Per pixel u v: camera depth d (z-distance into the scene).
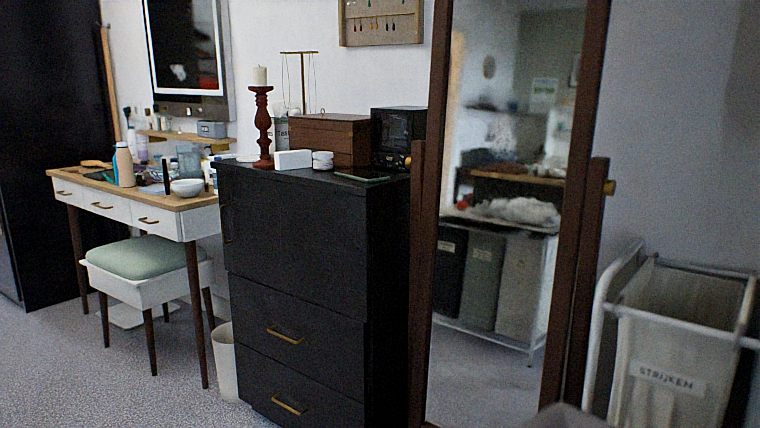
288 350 1.582
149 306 2.012
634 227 1.290
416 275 1.388
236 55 2.093
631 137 1.250
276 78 1.977
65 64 2.586
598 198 1.049
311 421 1.588
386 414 1.488
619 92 1.245
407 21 1.551
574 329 1.142
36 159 2.555
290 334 1.558
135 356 2.238
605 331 1.393
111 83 2.710
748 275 1.130
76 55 2.618
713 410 0.955
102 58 2.717
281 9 1.882
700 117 1.154
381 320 1.387
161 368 2.147
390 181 1.307
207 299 2.253
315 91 1.865
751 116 1.097
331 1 1.731
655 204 1.249
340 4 1.671
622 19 1.208
